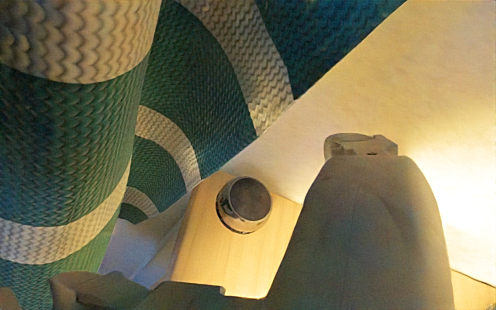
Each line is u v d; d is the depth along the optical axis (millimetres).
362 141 154
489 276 406
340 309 61
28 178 105
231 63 162
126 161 150
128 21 80
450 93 207
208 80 178
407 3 169
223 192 283
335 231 76
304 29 123
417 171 96
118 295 101
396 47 189
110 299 99
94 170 114
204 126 196
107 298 100
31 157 98
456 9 167
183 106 199
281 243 307
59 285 115
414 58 192
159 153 241
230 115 172
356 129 246
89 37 75
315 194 92
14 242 129
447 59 189
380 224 74
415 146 250
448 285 69
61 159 101
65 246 140
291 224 322
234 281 269
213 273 265
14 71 79
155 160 248
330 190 91
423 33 179
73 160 103
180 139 220
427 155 255
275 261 295
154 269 512
